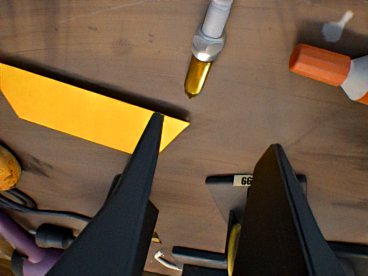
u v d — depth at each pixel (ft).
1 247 1.649
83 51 0.513
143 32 0.459
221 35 0.405
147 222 0.931
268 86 0.497
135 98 0.586
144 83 0.548
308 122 0.544
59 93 0.580
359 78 0.382
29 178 1.031
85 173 0.898
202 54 0.417
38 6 0.453
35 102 0.619
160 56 0.491
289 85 0.486
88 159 0.823
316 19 0.386
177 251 1.270
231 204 0.813
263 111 0.545
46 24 0.479
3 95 0.663
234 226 0.776
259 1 0.384
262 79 0.488
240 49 0.450
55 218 1.356
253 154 0.655
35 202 1.233
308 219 0.204
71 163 0.865
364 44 0.398
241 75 0.490
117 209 0.164
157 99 0.576
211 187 0.758
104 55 0.512
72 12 0.452
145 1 0.416
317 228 0.201
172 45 0.469
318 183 0.697
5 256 1.733
